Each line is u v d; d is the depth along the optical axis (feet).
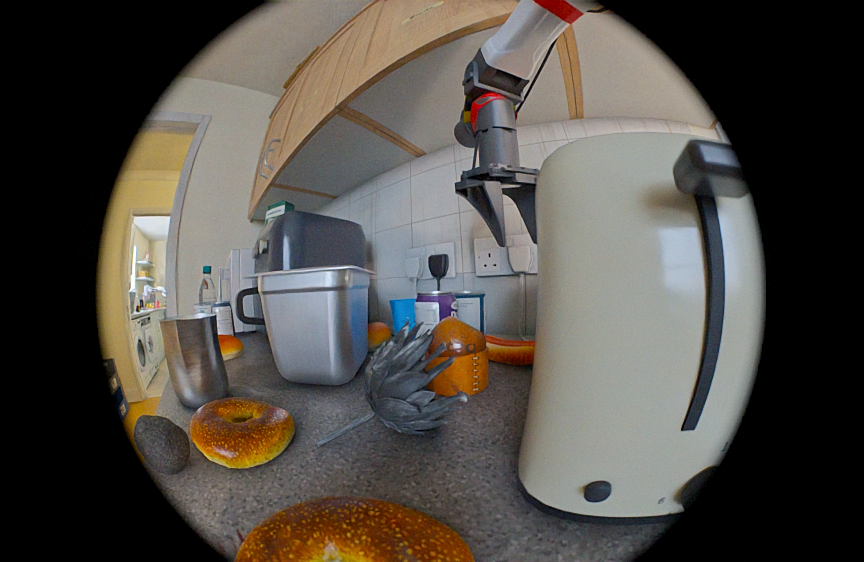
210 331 0.535
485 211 0.882
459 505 0.284
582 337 0.214
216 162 2.037
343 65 1.047
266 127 2.676
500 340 1.108
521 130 1.346
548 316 0.275
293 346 0.765
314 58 1.630
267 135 2.492
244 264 1.675
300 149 1.439
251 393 0.656
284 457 0.368
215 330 0.575
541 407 0.270
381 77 0.850
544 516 0.214
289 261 1.269
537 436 0.266
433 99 1.097
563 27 0.246
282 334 0.756
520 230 1.468
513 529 0.204
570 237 0.227
